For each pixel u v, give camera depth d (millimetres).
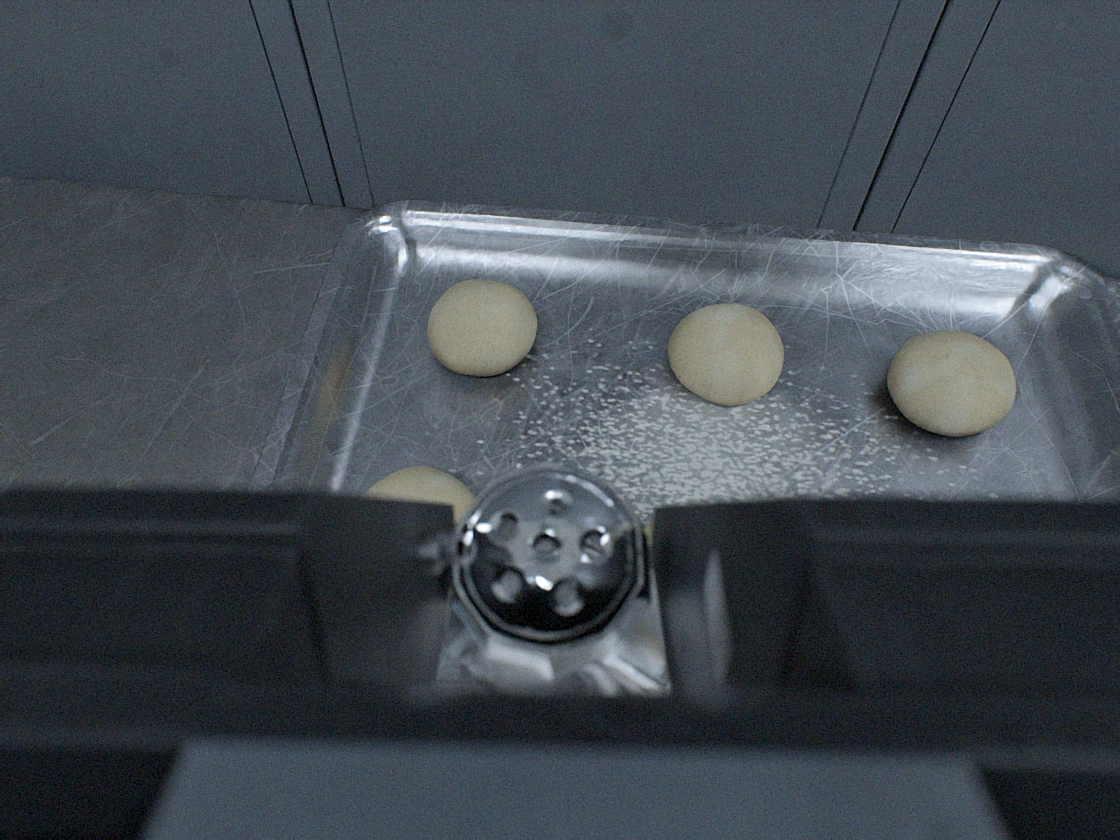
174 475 347
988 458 341
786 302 391
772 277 393
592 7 378
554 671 137
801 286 392
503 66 409
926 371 335
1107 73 367
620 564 131
